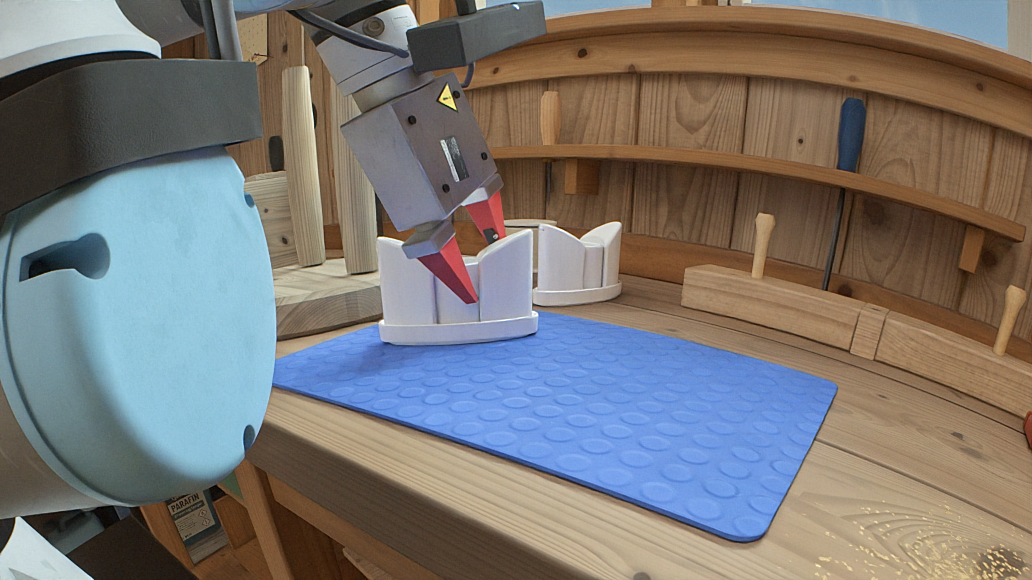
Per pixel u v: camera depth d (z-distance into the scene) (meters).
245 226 0.106
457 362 0.352
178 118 0.064
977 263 0.383
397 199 0.287
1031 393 0.354
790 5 0.388
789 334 0.479
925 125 0.362
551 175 0.670
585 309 0.499
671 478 0.236
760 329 0.482
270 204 0.663
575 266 0.483
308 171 0.476
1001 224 0.334
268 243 0.697
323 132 0.852
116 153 0.053
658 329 0.449
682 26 0.414
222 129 0.078
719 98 0.479
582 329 0.424
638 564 0.195
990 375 0.373
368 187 0.419
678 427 0.278
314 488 0.293
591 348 0.382
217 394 0.104
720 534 0.207
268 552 0.520
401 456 0.255
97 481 0.082
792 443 0.271
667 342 0.405
